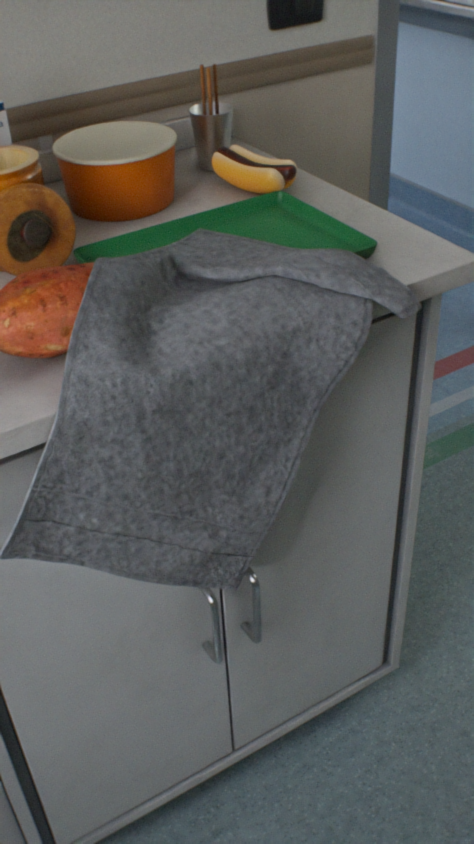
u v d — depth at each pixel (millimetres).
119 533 908
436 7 2571
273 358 896
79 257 1020
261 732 1372
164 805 1398
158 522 929
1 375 850
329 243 1050
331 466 1120
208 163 1284
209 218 1119
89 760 1166
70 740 1121
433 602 1720
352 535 1225
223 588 1037
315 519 1159
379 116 1579
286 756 1459
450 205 3162
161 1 1259
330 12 1417
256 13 1348
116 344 826
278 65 1408
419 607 1712
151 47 1287
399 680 1572
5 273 1042
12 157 1056
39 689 1038
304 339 902
